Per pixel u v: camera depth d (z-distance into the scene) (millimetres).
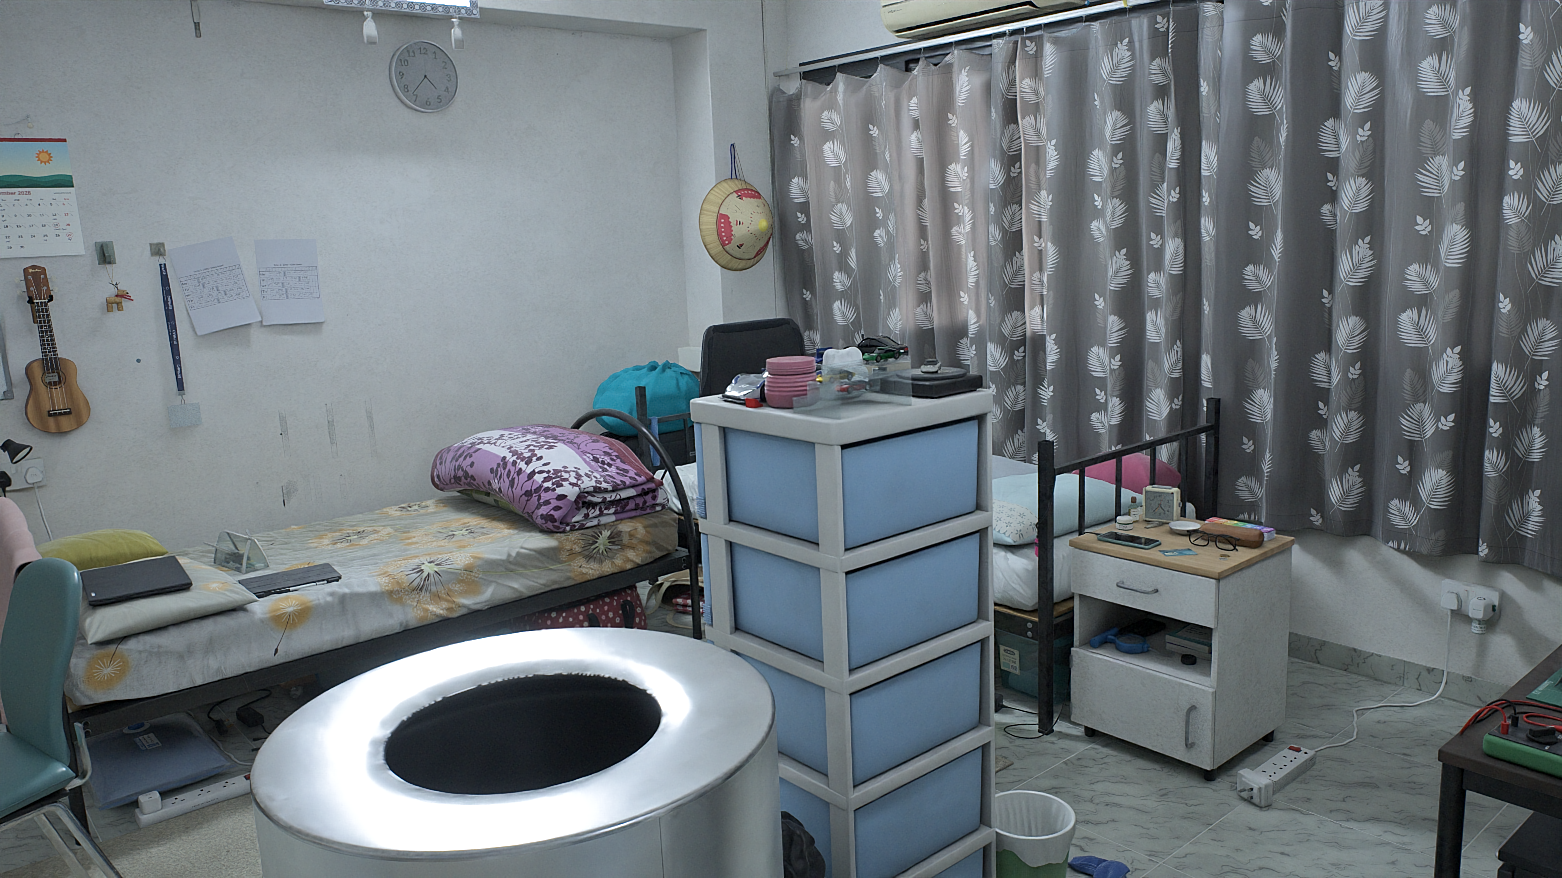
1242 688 2892
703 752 1170
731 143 4870
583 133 4690
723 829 1121
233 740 3376
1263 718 2992
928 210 4340
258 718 3470
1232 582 2789
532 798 1096
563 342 4743
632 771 1141
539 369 4684
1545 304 2919
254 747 3324
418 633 3336
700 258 5004
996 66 3979
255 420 3977
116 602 2920
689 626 4174
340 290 4117
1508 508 3046
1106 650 3072
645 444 4564
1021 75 3919
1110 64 3698
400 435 4328
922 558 1997
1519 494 3037
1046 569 3080
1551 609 3060
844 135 4726
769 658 2034
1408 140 3059
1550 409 2930
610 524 3805
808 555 1902
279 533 3867
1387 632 3406
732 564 2112
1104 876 2456
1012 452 4324
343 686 1381
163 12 3647
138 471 3754
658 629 4157
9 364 3486
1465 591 3181
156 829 2857
